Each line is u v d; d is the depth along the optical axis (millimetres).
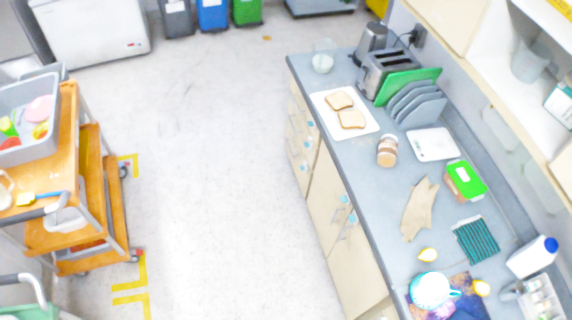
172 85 3017
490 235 1160
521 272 1040
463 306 1025
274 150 2571
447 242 1170
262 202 2318
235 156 2545
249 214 2267
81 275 2001
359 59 1721
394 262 1137
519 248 1134
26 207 1307
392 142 1345
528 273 1011
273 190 2371
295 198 2330
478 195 1198
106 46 3073
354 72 1718
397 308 1060
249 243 2148
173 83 3032
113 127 2742
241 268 2053
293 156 2063
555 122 764
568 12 650
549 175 714
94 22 2838
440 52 1457
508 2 770
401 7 1658
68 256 1752
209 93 2942
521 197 1141
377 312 1350
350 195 1318
